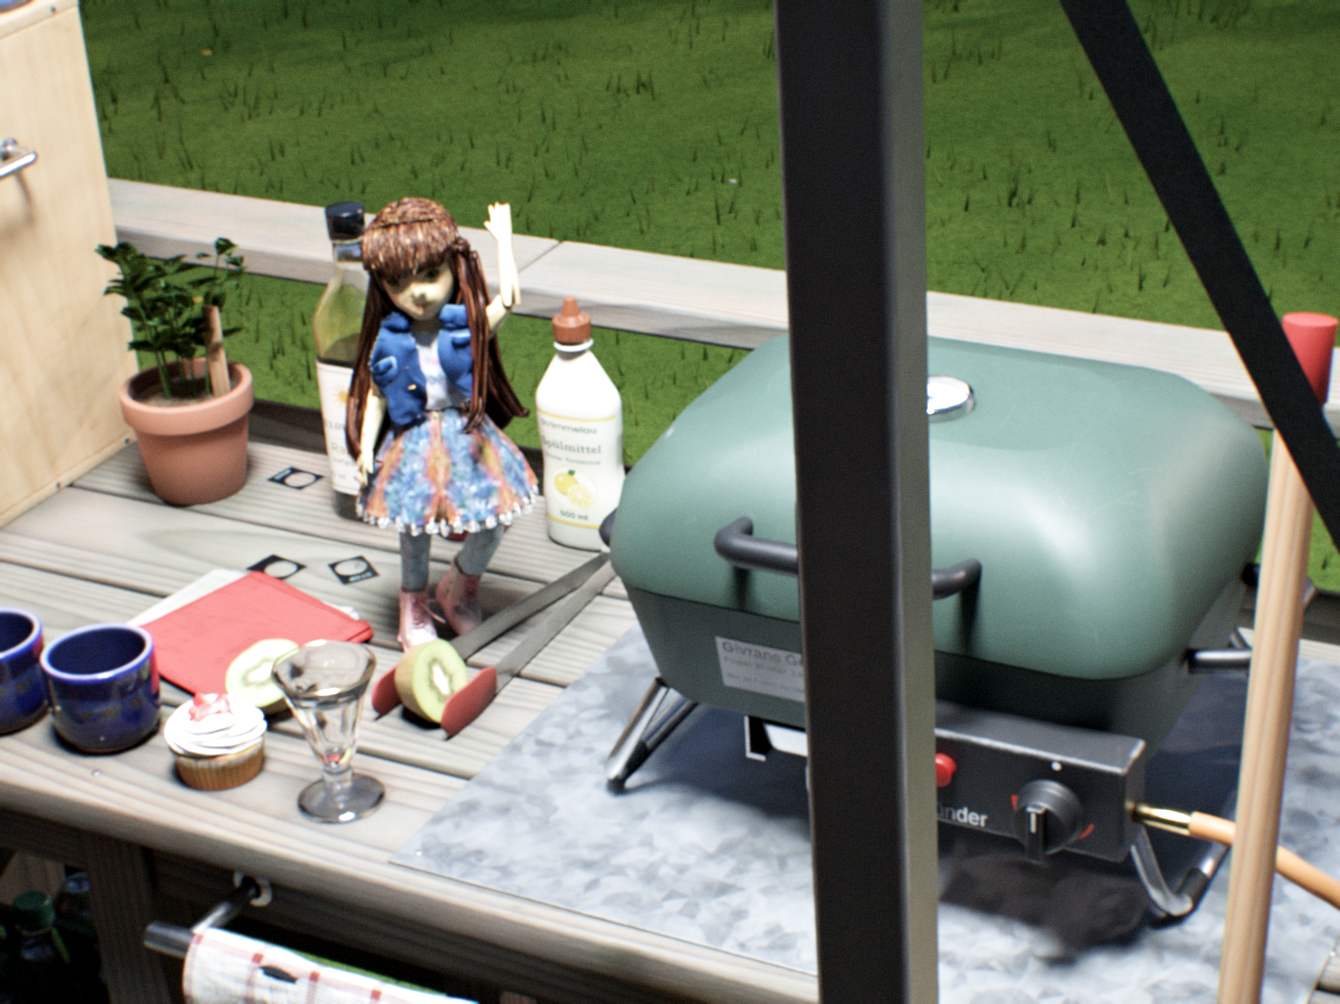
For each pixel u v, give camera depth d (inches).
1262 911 54.53
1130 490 60.60
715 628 64.57
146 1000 75.35
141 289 83.69
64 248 86.37
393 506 73.99
